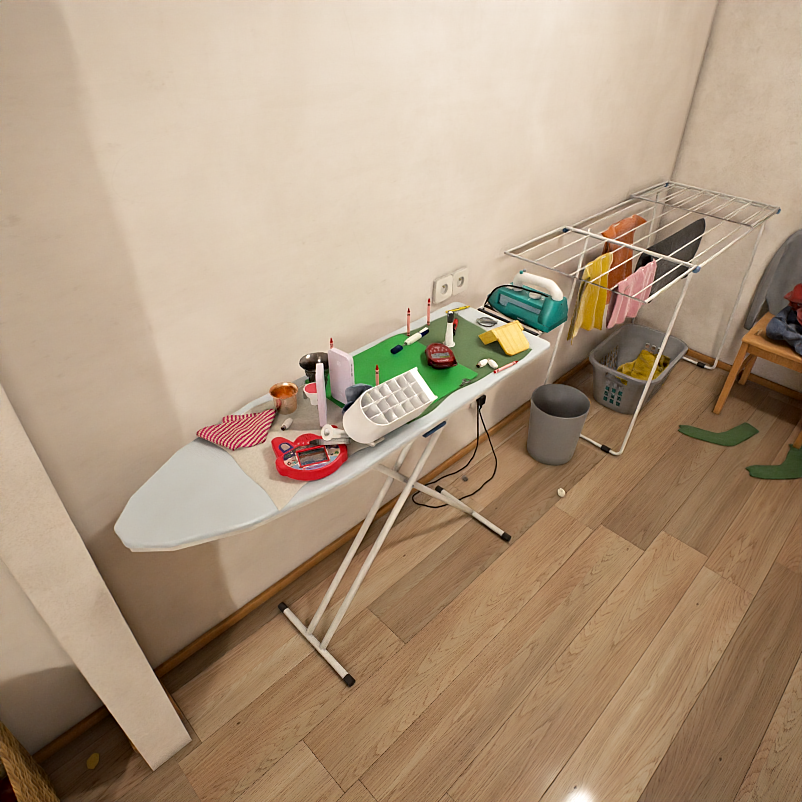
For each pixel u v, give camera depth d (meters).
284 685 1.702
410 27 1.342
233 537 1.696
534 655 1.782
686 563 2.065
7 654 1.301
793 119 2.408
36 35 0.849
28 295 1.008
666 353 2.952
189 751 1.546
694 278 3.028
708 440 2.616
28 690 1.390
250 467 1.222
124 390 1.230
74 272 1.049
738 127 2.576
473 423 2.493
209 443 1.286
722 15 2.429
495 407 2.580
